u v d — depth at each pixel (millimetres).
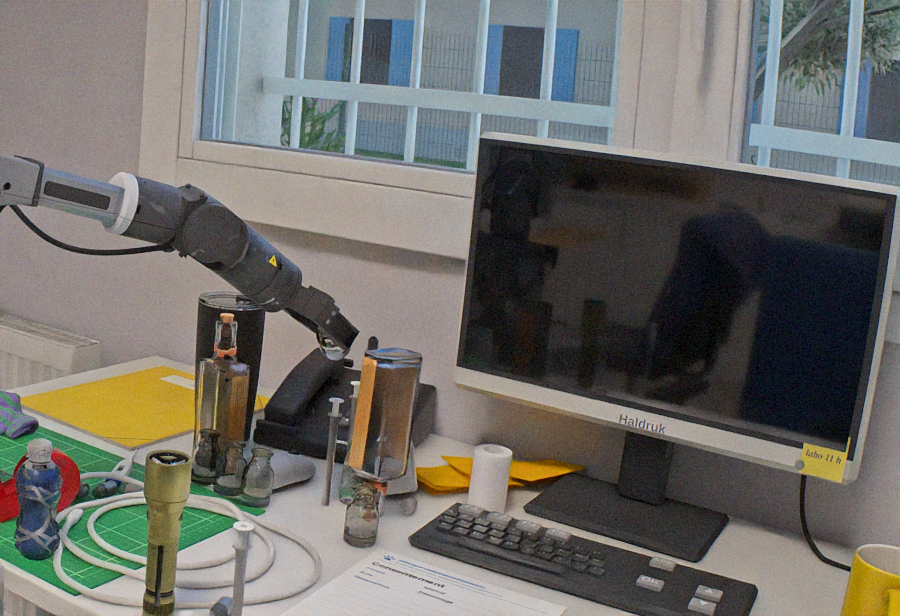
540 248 1249
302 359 1514
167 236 1039
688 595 984
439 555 1107
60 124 1973
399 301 1544
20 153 2053
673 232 1137
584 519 1180
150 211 1020
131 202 1010
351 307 1599
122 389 1619
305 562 1081
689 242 1126
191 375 1715
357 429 1162
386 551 1109
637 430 1192
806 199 1032
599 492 1265
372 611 978
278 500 1241
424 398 1454
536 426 1416
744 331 1091
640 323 1173
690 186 1119
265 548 1110
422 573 1060
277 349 1697
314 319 1076
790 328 1056
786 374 1062
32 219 2048
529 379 1275
